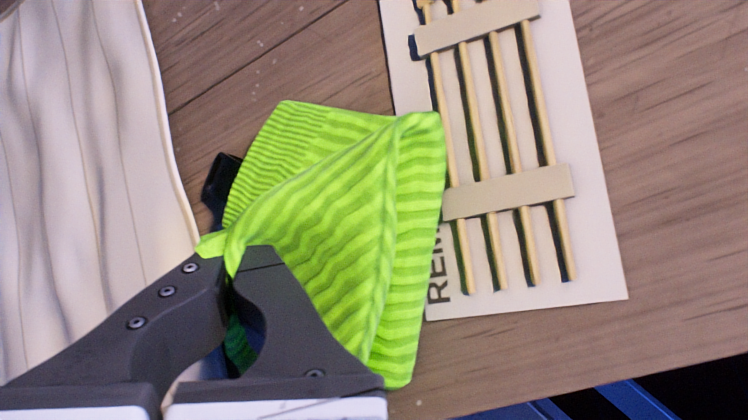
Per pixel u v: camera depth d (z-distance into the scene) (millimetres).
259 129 222
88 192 270
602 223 157
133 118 252
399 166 173
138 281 243
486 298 172
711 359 144
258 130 223
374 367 179
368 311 159
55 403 112
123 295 247
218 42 237
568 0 168
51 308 277
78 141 276
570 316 161
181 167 242
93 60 273
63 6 289
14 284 290
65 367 133
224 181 216
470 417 507
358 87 201
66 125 281
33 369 133
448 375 178
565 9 166
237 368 220
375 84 198
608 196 159
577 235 160
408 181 172
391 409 187
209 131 236
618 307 155
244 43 229
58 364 134
